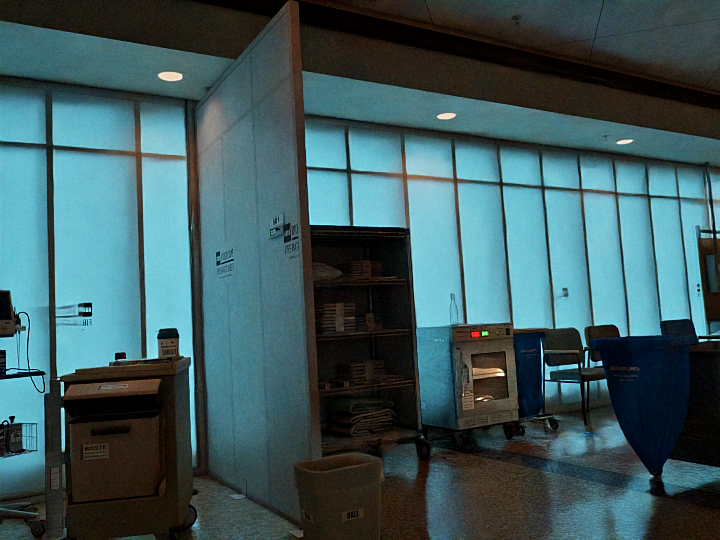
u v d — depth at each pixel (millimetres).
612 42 5609
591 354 6520
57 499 2741
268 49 3622
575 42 5564
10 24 3576
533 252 6555
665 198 7766
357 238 5035
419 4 4736
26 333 4171
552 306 6608
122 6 3873
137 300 4542
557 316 6633
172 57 4122
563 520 3162
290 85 3365
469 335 5147
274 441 3584
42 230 4281
